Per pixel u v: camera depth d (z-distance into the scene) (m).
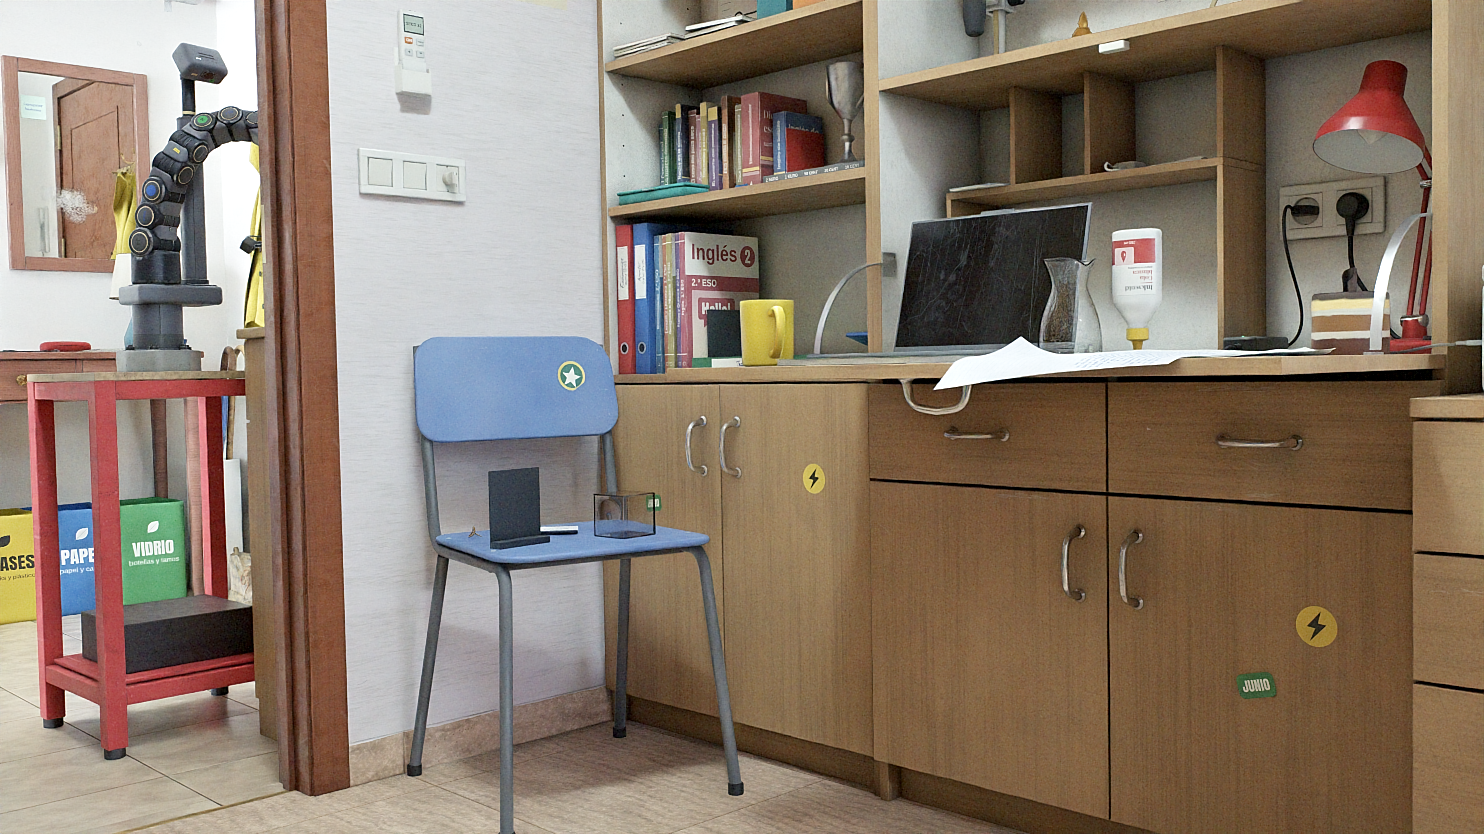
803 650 2.364
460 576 2.545
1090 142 2.087
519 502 2.240
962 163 2.371
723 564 2.510
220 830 2.168
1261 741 1.757
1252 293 2.007
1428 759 1.495
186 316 4.742
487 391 2.473
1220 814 1.802
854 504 2.264
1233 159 1.955
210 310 4.802
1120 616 1.898
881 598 2.217
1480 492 1.445
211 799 2.331
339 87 2.354
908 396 1.643
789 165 2.586
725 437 2.487
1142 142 2.180
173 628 2.728
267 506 2.679
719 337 2.698
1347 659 1.672
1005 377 1.437
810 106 2.702
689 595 2.578
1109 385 1.896
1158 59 2.011
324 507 2.335
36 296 4.391
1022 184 2.177
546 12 2.669
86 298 4.502
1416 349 1.577
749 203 2.577
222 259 4.831
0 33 4.304
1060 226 1.978
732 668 2.499
